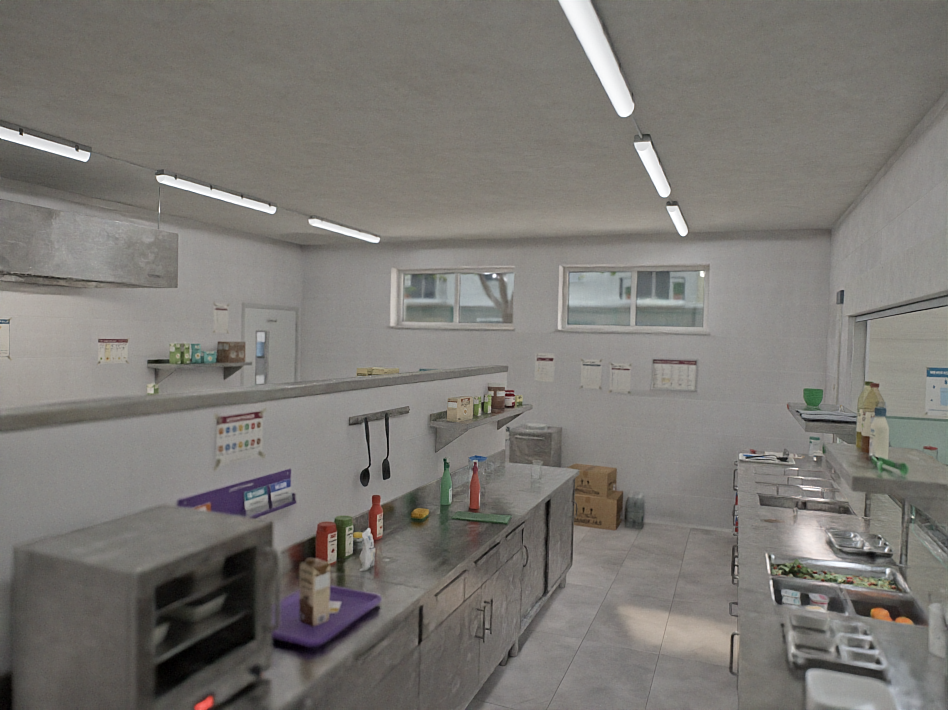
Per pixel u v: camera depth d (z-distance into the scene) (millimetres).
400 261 7732
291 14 2256
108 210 5654
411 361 7702
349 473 3090
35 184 5051
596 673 3639
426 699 2590
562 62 2598
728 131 3385
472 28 2330
